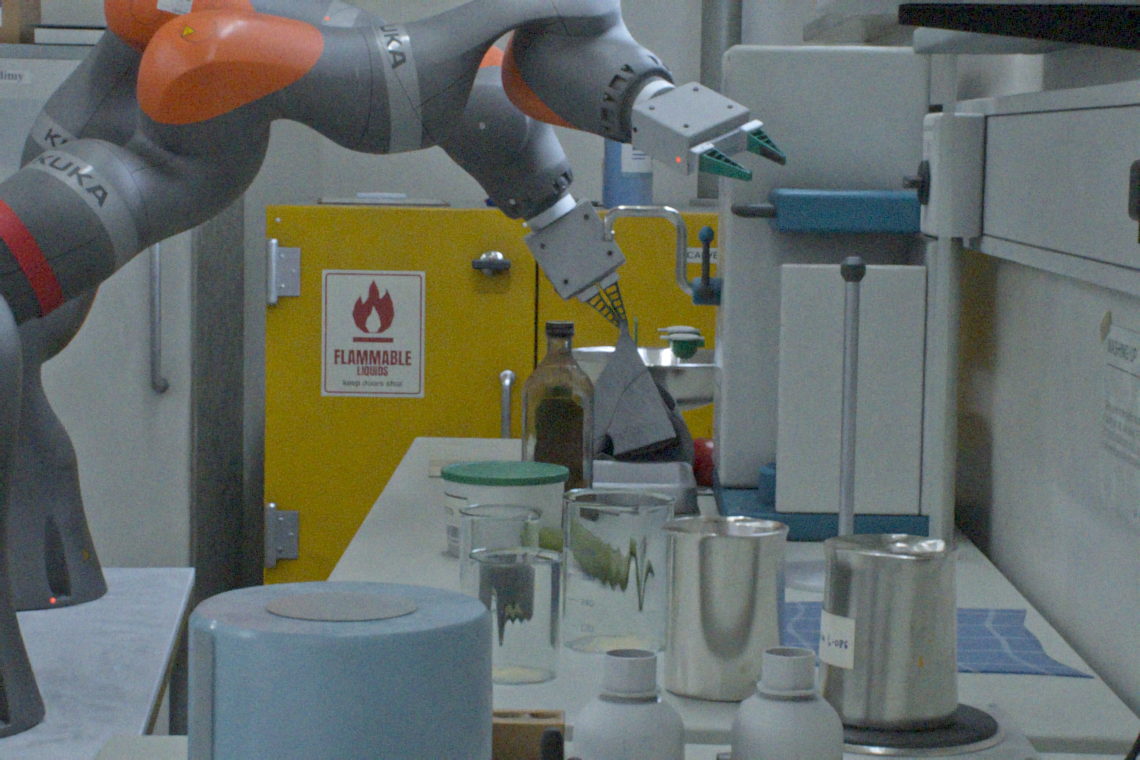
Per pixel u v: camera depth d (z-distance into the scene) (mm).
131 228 2480
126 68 2963
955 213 2436
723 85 2849
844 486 2360
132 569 3261
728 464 2768
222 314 4467
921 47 2329
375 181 4737
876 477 2592
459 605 999
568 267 2956
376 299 4130
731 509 2618
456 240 4120
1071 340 2216
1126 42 1530
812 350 2580
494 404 4145
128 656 2718
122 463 4142
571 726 1770
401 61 2601
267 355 4141
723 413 2766
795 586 2320
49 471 3005
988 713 1571
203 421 4273
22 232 2425
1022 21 1529
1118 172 1817
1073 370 2204
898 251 2744
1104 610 2057
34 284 2439
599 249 2958
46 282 2446
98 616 2941
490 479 2426
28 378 2969
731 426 2764
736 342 2755
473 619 971
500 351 4137
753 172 2737
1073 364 2204
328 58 2576
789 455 2591
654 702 1314
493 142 2865
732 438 2766
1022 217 2217
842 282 2573
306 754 938
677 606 1856
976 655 2031
